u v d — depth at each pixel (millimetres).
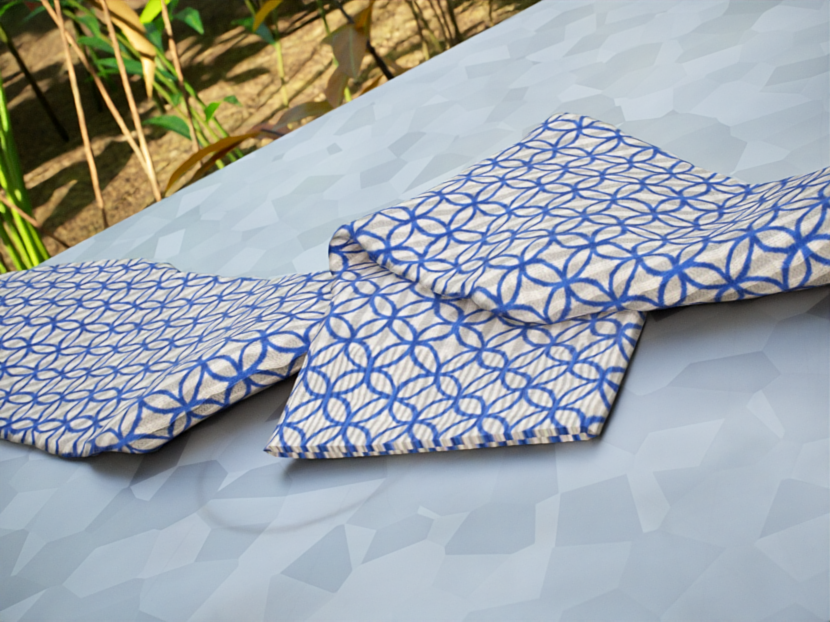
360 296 382
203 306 444
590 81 504
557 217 371
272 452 352
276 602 305
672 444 301
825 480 273
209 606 313
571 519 291
